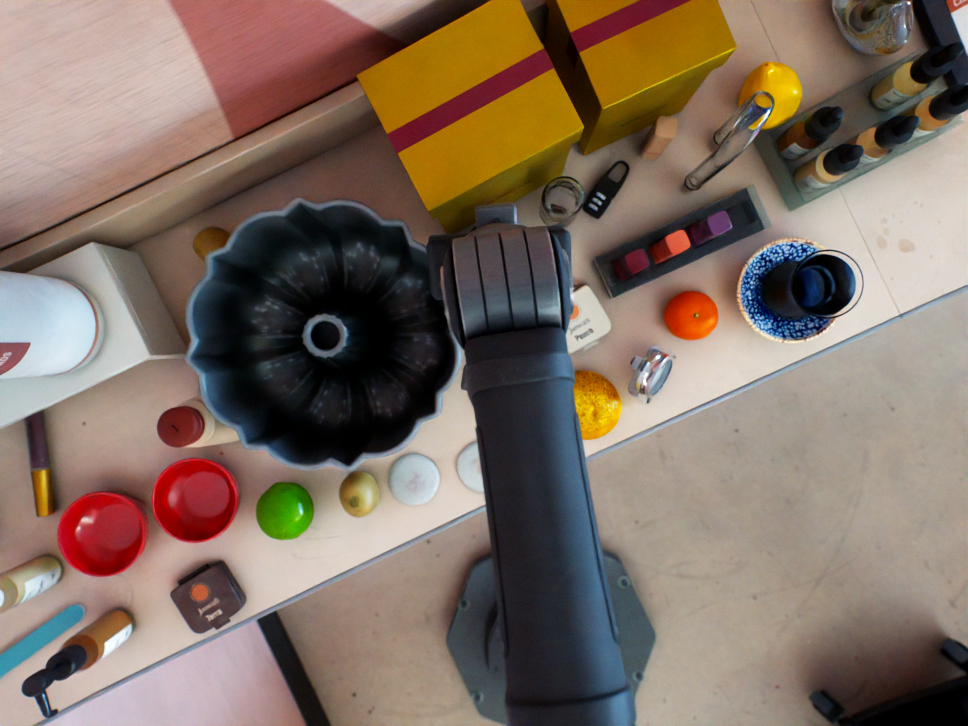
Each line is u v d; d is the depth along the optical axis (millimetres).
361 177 702
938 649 1511
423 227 701
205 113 559
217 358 650
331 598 1550
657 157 683
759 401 1508
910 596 1510
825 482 1508
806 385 1504
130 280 666
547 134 537
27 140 493
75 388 638
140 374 715
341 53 565
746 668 1525
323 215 618
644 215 694
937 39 667
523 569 319
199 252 666
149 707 1073
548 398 340
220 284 630
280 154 657
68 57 431
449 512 709
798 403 1505
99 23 414
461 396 705
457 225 669
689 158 691
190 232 709
